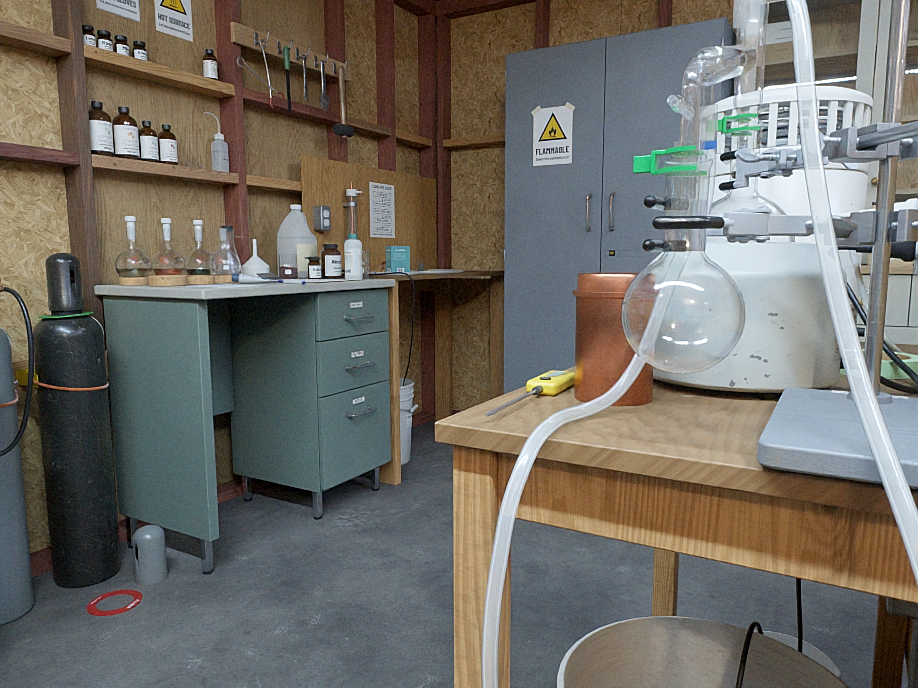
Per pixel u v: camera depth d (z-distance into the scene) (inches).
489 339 148.94
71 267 72.92
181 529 79.47
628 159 107.96
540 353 119.66
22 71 76.67
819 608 70.60
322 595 73.55
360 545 86.25
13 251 77.07
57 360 71.74
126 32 87.12
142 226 90.83
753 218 18.79
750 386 24.81
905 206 29.88
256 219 108.06
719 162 37.38
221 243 102.37
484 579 22.18
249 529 91.40
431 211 145.09
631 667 32.47
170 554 83.78
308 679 58.94
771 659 30.66
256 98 102.00
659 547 19.43
